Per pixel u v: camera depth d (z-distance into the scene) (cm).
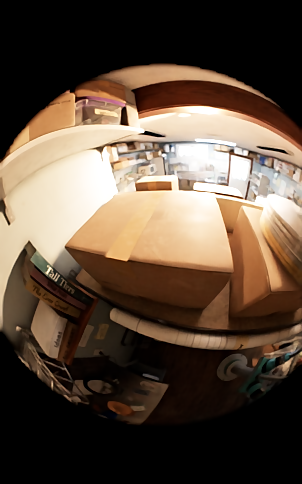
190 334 27.0
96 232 24.7
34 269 14.2
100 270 25.3
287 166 97.2
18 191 11.2
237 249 32.9
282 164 119.6
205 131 120.0
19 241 16.2
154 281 21.1
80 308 28.6
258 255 19.0
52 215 29.7
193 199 30.7
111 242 21.4
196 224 22.4
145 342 130.3
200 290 19.9
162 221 24.2
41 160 11.9
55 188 27.5
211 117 52.3
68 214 37.5
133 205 31.8
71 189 35.3
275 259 15.8
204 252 17.3
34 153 5.9
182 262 16.5
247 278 22.4
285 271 13.3
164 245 19.3
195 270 15.6
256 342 18.5
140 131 32.0
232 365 76.2
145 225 23.8
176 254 17.7
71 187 35.0
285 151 42.4
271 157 149.0
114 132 23.9
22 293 15.4
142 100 20.0
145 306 33.3
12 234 12.6
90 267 26.3
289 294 10.8
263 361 34.6
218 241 18.5
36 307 20.7
